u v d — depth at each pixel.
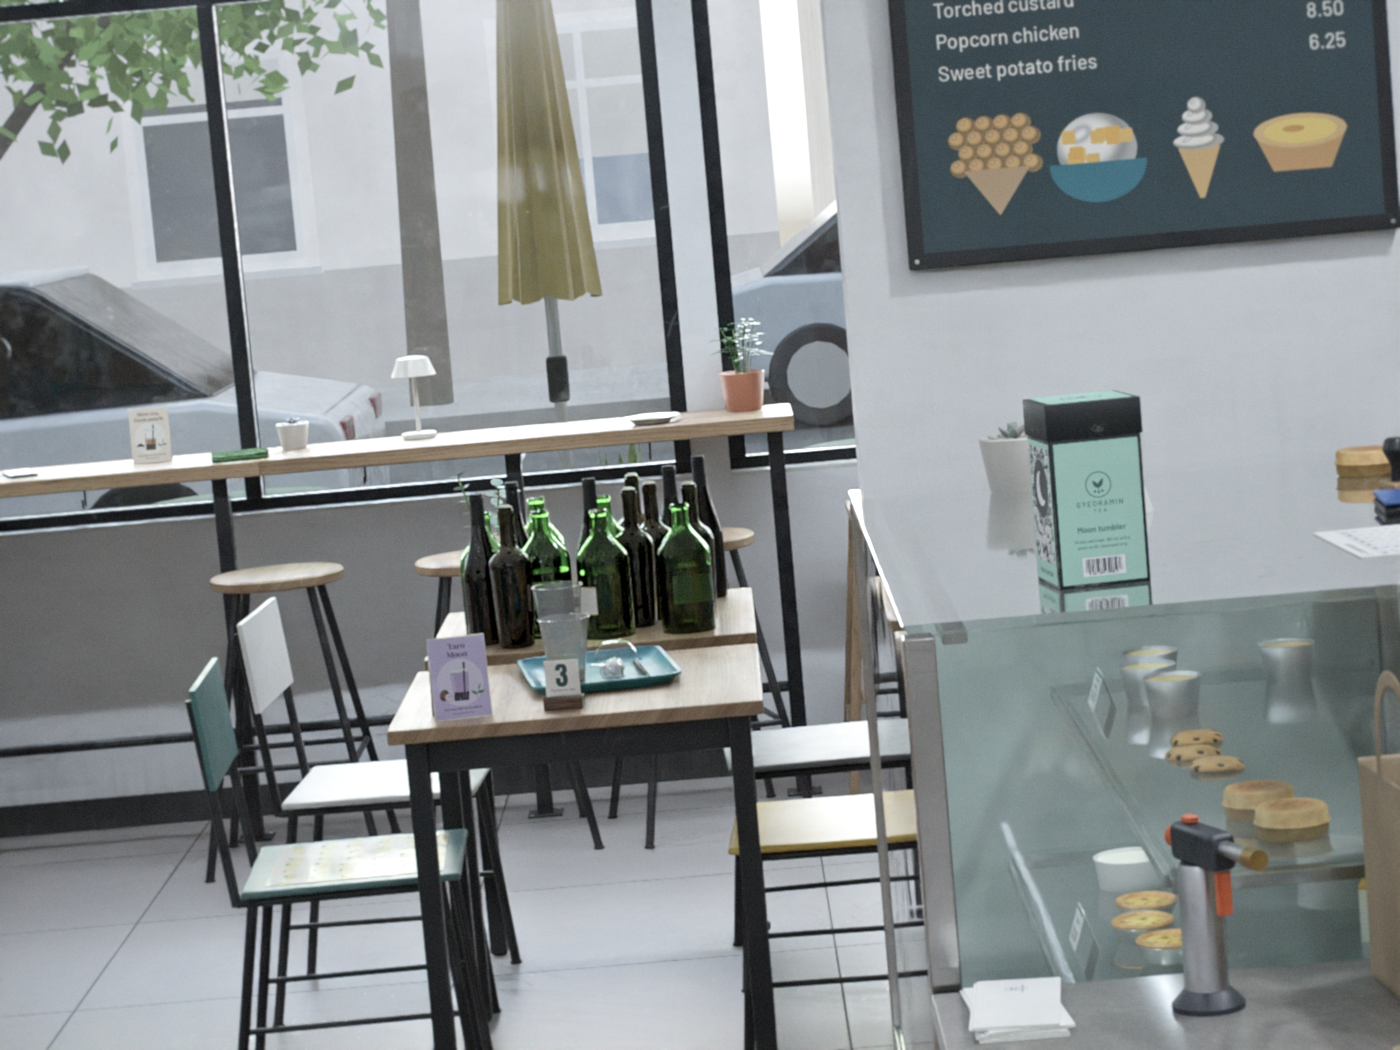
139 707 9.195
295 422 9.011
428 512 9.134
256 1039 6.510
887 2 4.329
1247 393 4.384
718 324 9.140
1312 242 4.362
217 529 8.807
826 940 7.284
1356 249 4.363
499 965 7.314
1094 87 4.318
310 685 9.187
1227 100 4.320
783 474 8.789
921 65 4.316
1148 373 4.382
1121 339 4.377
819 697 9.189
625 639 6.766
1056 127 4.324
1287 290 4.369
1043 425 3.317
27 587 9.158
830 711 9.193
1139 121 4.323
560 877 8.132
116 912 8.172
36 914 8.227
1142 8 4.307
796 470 9.118
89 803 9.219
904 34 4.312
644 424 8.802
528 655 6.725
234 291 9.132
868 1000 6.762
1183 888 3.062
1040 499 3.369
